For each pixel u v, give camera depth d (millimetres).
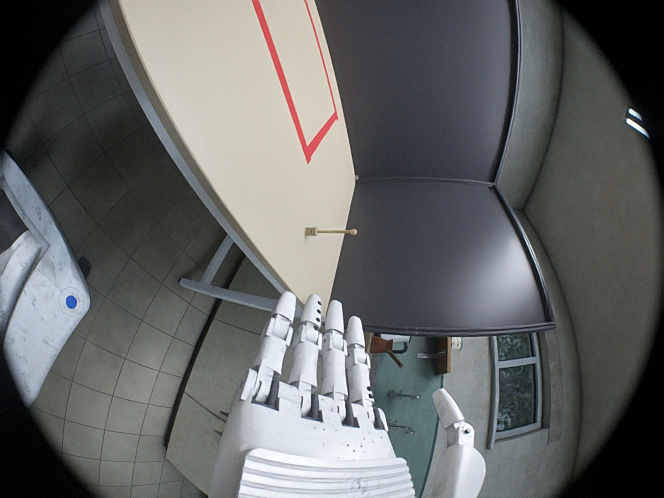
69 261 160
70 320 143
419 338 1098
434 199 759
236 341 766
